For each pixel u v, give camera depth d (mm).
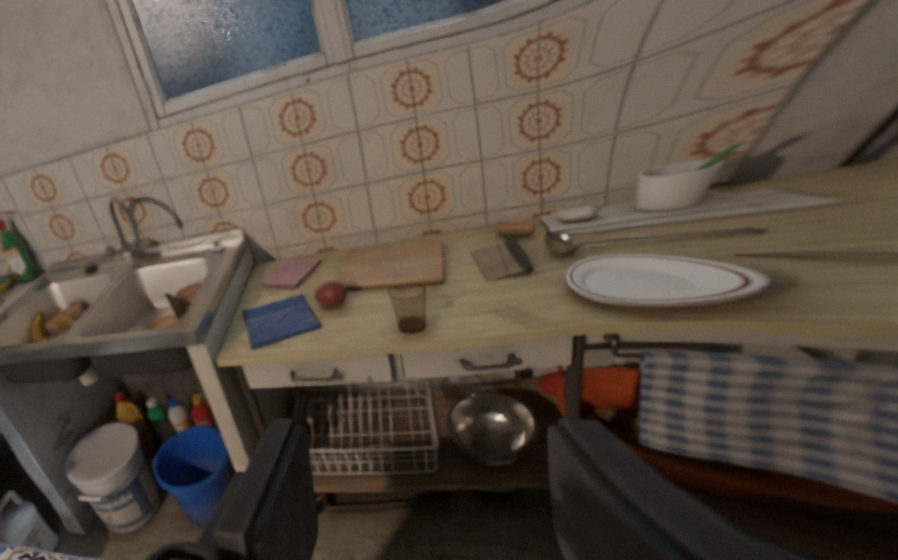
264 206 1437
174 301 1361
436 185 1269
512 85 1094
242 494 79
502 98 1118
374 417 1476
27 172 1617
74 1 1298
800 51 1012
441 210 1298
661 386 848
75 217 1654
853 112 1055
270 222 1460
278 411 1546
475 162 1210
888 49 1020
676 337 817
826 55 1022
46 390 1614
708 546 59
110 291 1422
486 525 1246
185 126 1383
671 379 837
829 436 838
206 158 1413
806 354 1269
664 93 1045
